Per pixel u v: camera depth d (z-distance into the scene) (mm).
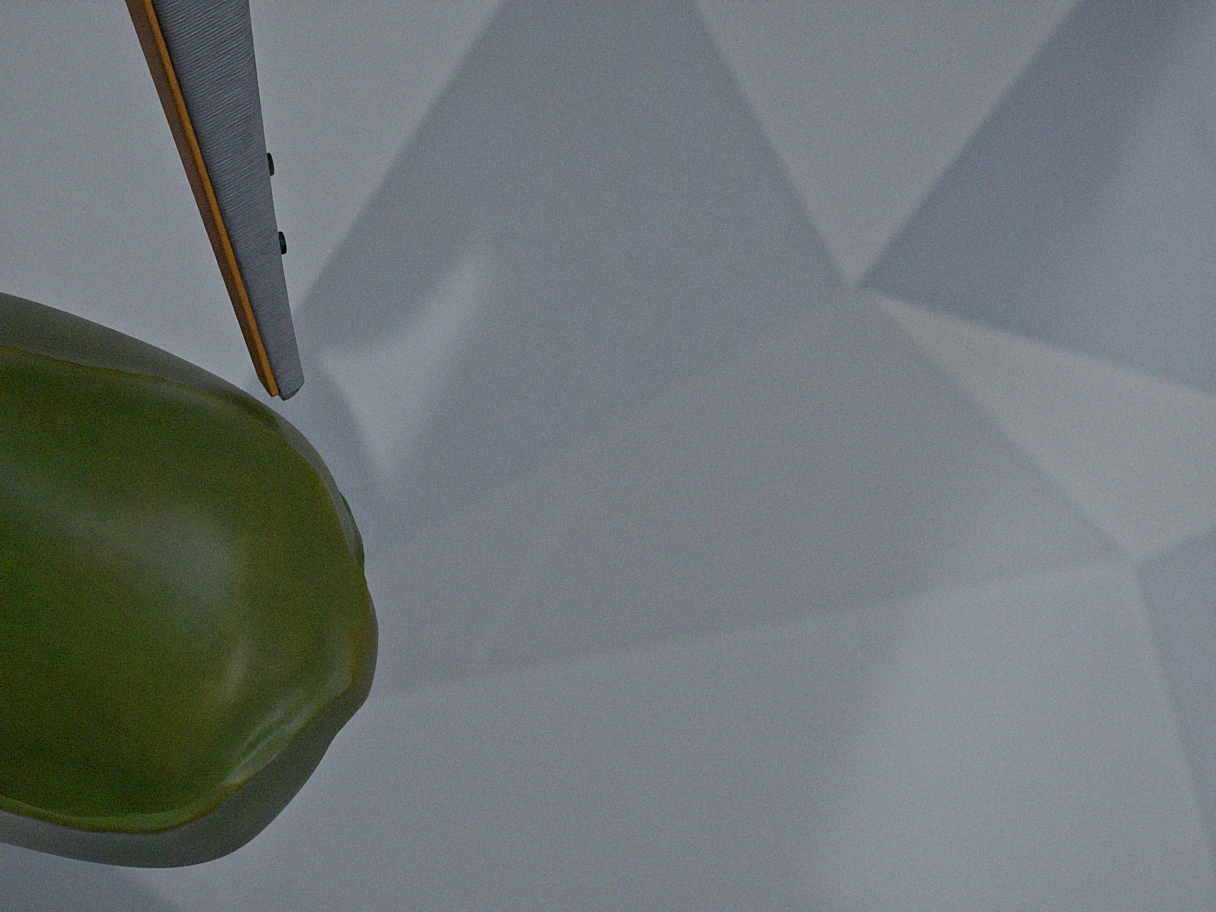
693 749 564
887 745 565
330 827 561
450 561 569
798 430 575
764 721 566
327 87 583
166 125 581
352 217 579
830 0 588
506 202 580
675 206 581
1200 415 577
